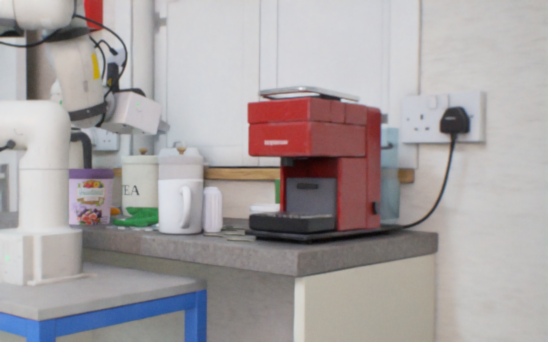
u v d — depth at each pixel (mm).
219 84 1790
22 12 1115
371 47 1481
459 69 1274
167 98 1928
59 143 1101
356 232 1163
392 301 1187
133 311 998
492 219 1237
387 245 1171
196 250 1132
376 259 1146
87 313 937
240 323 1659
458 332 1285
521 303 1205
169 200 1227
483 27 1242
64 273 1089
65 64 1229
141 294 1007
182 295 1074
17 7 1112
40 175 1092
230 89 1764
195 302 1098
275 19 1656
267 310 1601
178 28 1893
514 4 1204
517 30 1201
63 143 1108
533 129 1186
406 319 1224
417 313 1252
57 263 1079
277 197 1420
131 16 1912
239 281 1659
